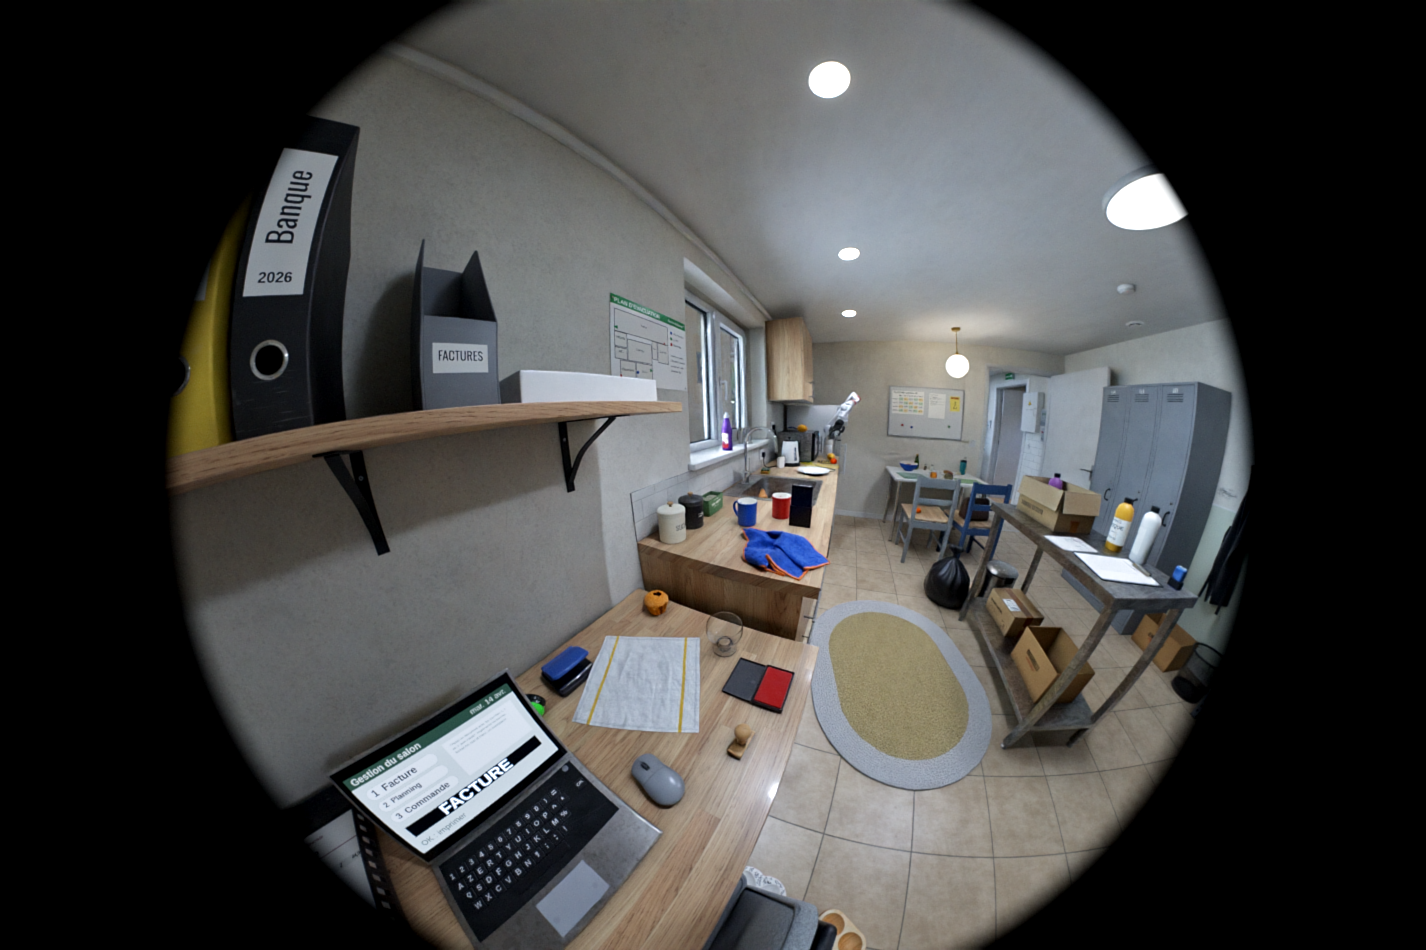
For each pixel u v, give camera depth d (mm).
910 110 231
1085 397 1096
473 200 271
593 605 728
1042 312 930
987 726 558
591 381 398
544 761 270
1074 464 1299
